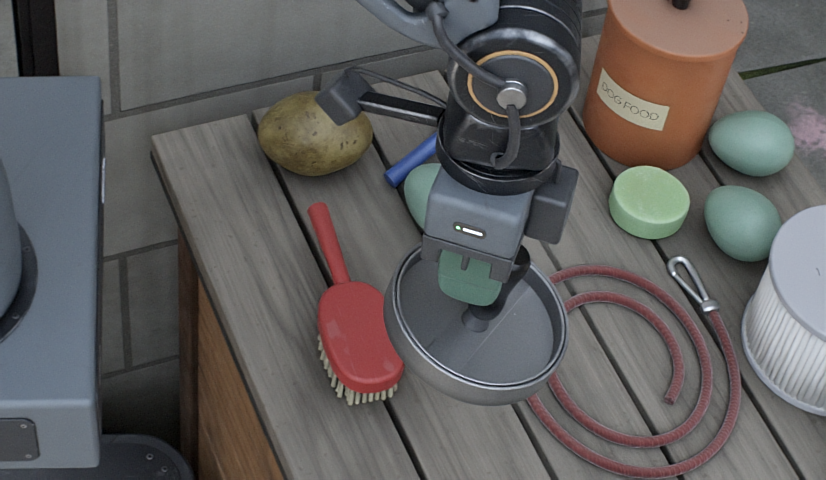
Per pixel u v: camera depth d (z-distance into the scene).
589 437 1.213
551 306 1.020
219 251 1.289
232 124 1.383
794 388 1.244
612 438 1.206
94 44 1.343
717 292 1.323
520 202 0.864
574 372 1.252
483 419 1.213
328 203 1.337
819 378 1.221
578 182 1.386
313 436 1.185
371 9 0.780
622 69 1.334
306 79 1.490
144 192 1.515
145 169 1.491
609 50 1.342
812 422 1.246
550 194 0.885
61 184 1.103
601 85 1.372
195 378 1.608
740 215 1.309
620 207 1.341
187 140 1.365
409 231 1.327
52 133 1.134
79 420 1.001
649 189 1.354
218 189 1.333
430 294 1.002
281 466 1.192
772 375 1.255
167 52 1.388
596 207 1.369
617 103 1.361
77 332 1.023
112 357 1.695
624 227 1.349
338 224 1.323
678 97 1.331
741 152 1.380
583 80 1.471
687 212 1.378
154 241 1.577
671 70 1.307
